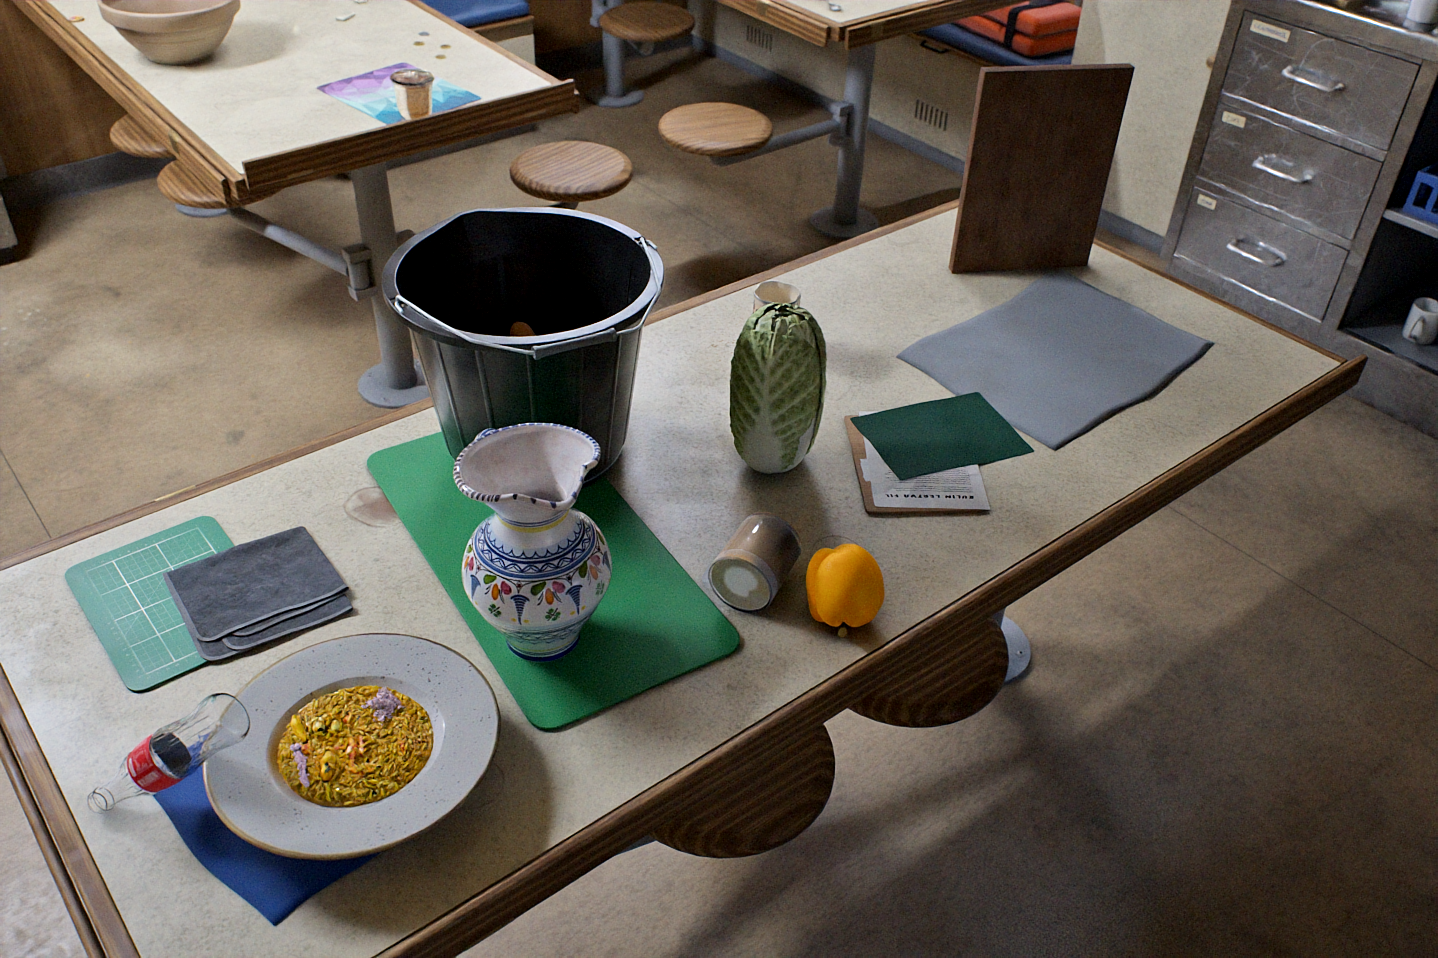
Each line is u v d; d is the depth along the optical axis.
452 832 1.186
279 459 1.626
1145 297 2.031
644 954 1.909
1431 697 2.377
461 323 1.633
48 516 2.657
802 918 1.966
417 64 2.733
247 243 3.622
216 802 1.143
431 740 1.228
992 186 1.983
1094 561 2.652
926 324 1.943
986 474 1.649
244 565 1.450
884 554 1.518
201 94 2.563
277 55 2.748
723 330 1.910
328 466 1.617
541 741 1.276
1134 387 1.816
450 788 1.167
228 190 2.292
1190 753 2.251
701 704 1.321
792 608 1.439
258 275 3.480
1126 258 2.135
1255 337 1.944
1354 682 2.401
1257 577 2.628
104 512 2.673
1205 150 3.182
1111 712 2.321
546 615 1.260
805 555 1.512
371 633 1.316
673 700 1.324
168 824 1.183
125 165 3.875
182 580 1.430
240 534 1.509
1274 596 2.584
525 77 2.694
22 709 1.291
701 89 4.661
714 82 4.721
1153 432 1.736
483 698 1.253
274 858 1.157
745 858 2.048
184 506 1.546
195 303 3.352
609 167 3.054
